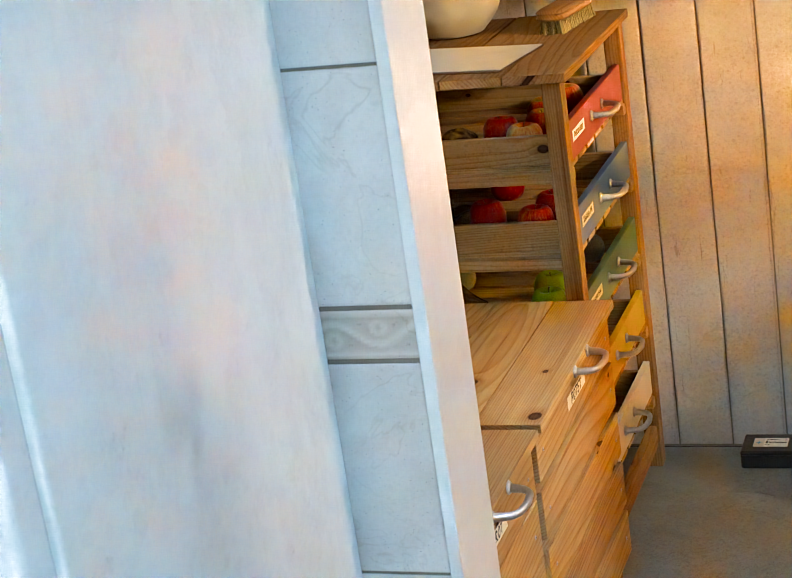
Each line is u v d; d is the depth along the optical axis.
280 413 1.742
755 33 3.642
